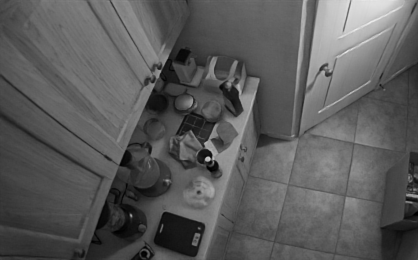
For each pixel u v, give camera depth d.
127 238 1.245
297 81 1.763
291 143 2.540
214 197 1.442
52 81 0.688
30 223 0.637
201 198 1.425
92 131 0.877
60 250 0.749
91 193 0.906
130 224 1.225
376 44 2.005
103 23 0.843
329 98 2.298
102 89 0.900
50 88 0.676
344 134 2.578
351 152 2.496
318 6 1.279
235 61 1.678
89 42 0.798
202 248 1.315
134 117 1.118
